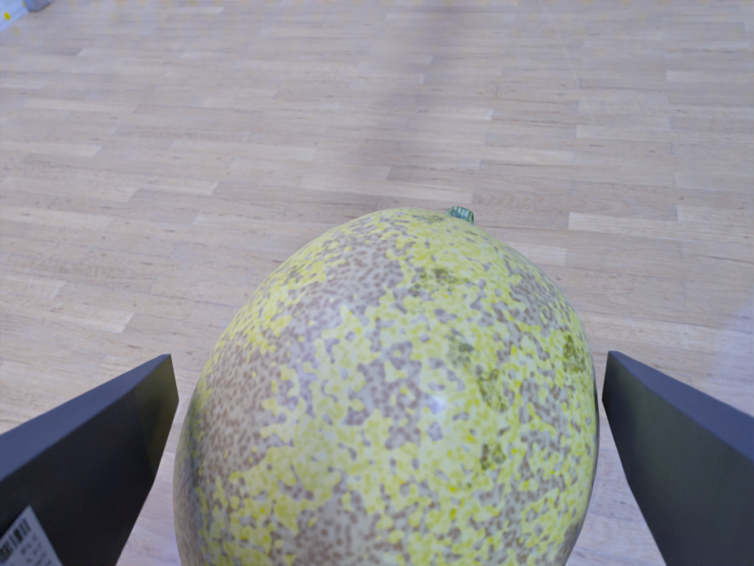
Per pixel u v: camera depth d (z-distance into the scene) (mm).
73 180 460
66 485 76
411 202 393
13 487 67
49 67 596
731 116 409
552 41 504
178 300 361
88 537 81
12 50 635
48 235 419
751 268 322
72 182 458
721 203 356
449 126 443
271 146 456
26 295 381
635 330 306
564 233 357
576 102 442
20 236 422
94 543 82
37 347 351
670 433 81
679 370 287
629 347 299
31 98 557
